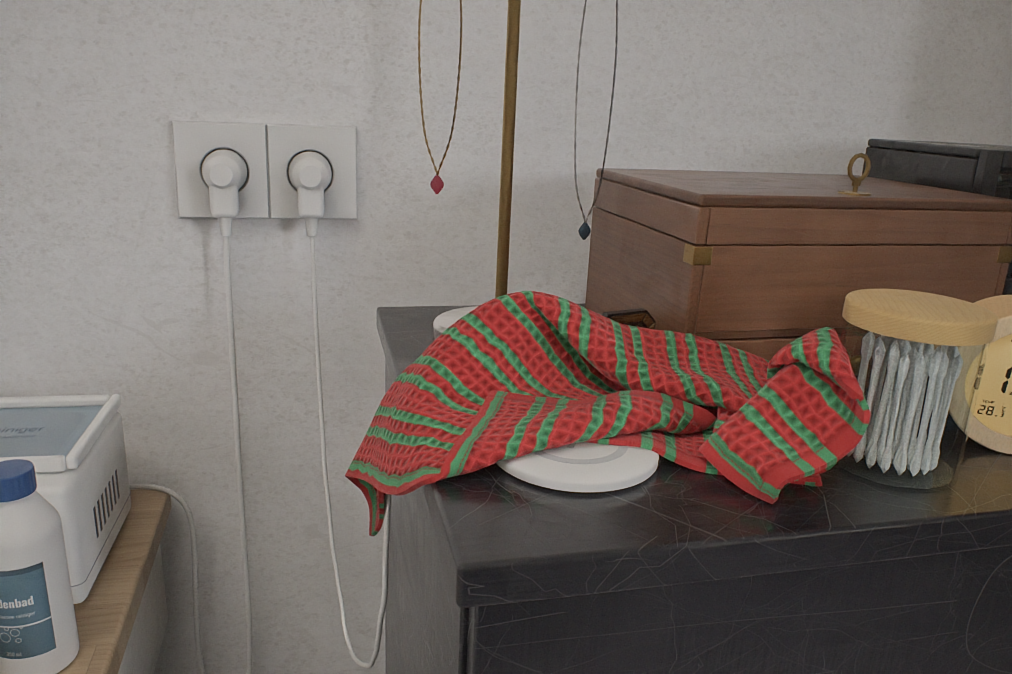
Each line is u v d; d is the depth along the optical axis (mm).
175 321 697
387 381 716
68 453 536
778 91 765
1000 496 408
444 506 374
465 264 744
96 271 669
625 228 596
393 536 700
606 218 631
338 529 795
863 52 774
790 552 366
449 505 375
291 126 661
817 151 794
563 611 360
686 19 723
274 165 667
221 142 652
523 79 705
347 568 811
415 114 692
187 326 701
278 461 759
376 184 702
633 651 377
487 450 400
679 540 354
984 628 433
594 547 345
